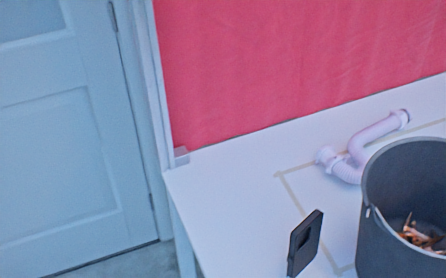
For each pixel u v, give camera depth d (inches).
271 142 59.53
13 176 68.98
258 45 52.67
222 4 48.12
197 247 50.75
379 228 39.89
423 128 60.27
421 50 62.40
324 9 52.79
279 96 58.79
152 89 49.18
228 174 56.63
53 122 65.60
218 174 56.67
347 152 58.19
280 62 55.47
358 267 47.20
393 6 56.23
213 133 58.68
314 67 57.53
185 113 55.14
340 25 55.07
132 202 80.25
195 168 57.32
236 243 50.91
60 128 66.58
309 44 55.13
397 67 62.78
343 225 51.91
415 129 60.19
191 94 53.70
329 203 53.72
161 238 87.92
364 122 61.18
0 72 58.48
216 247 50.68
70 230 79.47
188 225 52.45
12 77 59.40
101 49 61.05
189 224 52.53
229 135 59.92
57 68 60.66
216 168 57.24
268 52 53.73
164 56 49.60
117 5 57.55
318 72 58.34
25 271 82.00
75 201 76.03
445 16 60.26
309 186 55.23
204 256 50.07
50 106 63.97
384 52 60.44
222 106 56.42
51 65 60.14
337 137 59.74
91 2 56.85
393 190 48.57
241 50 52.50
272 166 57.19
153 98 49.93
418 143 45.04
